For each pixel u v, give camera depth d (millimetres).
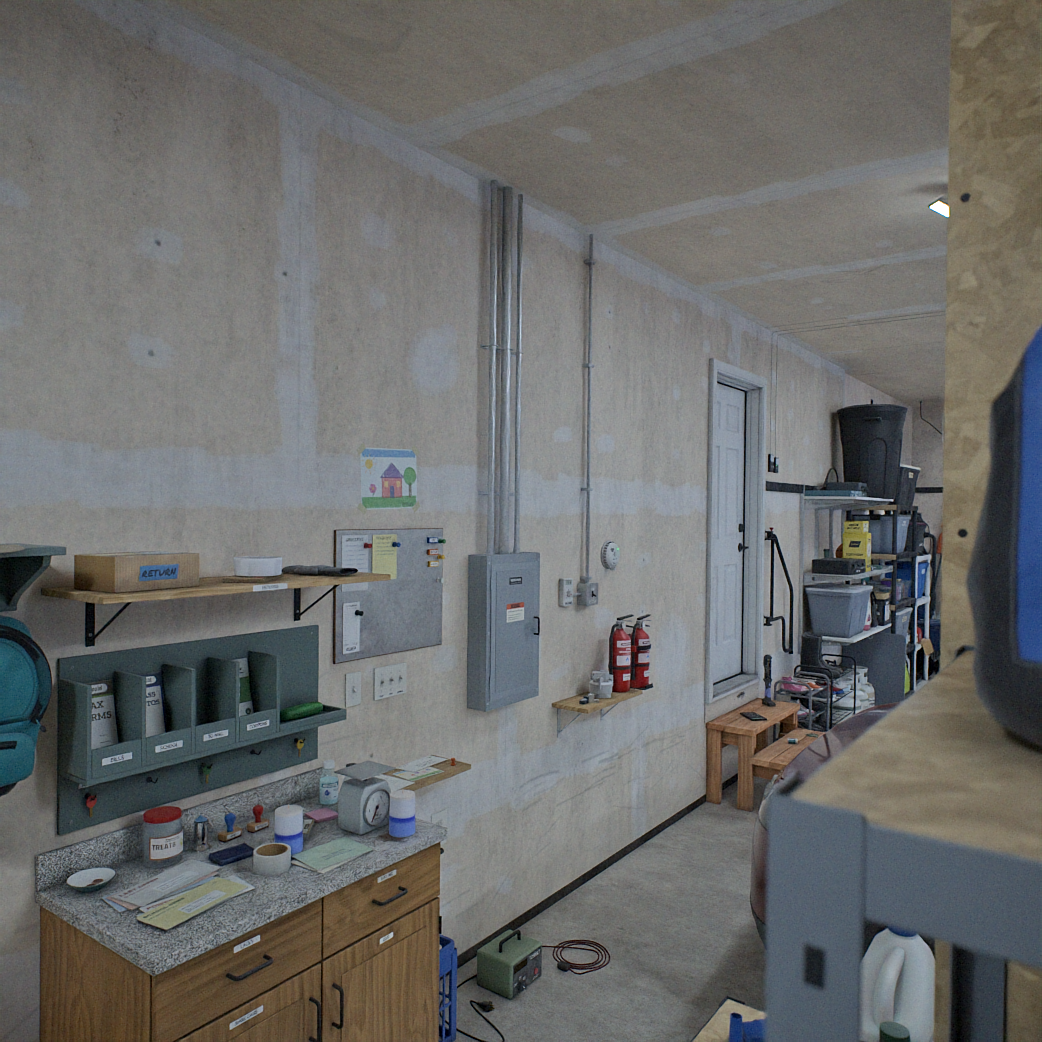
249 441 2508
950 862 305
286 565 2625
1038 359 417
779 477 6311
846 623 6540
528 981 3203
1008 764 402
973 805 345
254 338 2516
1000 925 296
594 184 3403
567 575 3944
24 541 2001
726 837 4708
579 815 4065
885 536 7769
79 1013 1923
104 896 1994
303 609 2682
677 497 4891
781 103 2714
